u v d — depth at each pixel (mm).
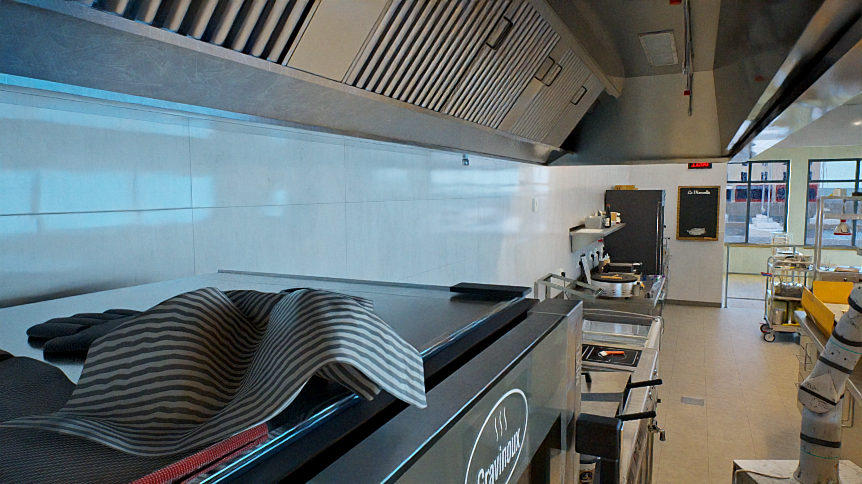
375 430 407
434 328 638
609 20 2096
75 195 1013
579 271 5426
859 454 2716
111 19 704
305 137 1498
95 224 1048
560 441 700
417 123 1651
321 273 1686
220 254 1326
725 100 2202
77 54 767
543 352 602
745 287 10545
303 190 1596
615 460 747
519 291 797
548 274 4142
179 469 300
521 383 528
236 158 1362
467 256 2757
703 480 3553
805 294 4092
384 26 1140
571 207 4980
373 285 931
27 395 407
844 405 3013
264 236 1459
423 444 351
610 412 2064
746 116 1438
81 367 502
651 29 2217
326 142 1654
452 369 534
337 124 1392
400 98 1387
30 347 567
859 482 2139
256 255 1435
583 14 2023
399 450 342
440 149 1988
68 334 585
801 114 1085
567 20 1852
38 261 960
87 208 1033
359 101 1324
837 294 4136
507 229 3324
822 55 733
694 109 3037
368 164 1905
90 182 1037
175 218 1208
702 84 3010
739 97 1579
